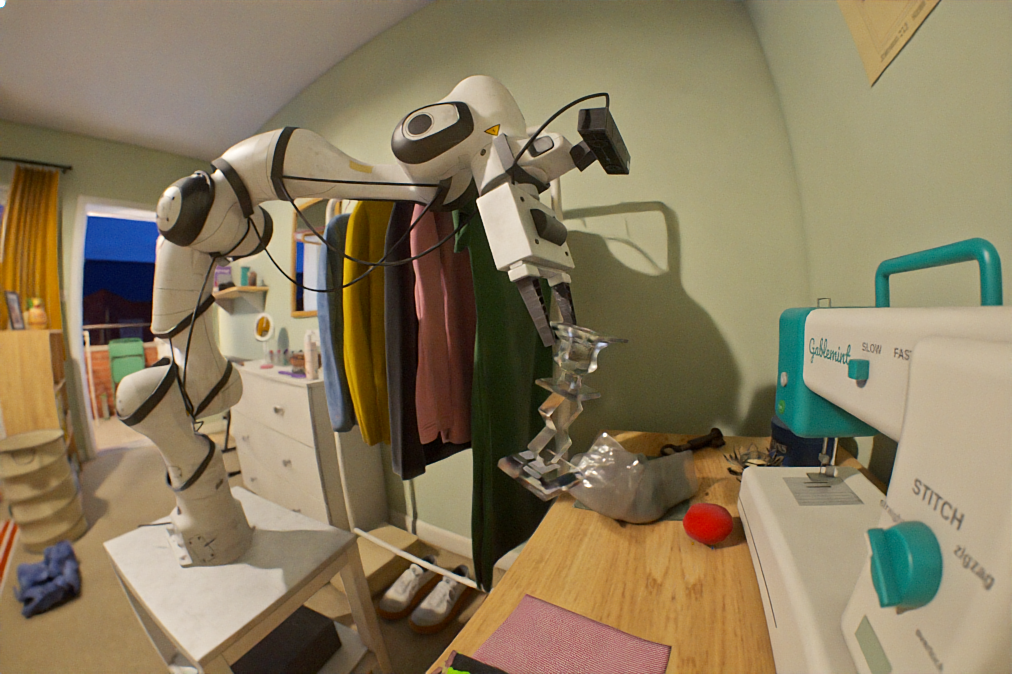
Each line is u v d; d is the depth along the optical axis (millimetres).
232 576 398
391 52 1344
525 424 784
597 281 965
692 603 235
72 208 1300
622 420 945
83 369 1524
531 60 1017
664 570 290
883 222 356
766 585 205
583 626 230
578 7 919
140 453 1724
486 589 603
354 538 584
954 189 191
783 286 727
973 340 66
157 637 354
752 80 703
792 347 287
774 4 498
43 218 1039
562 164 365
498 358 661
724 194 784
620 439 696
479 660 198
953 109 158
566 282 419
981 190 151
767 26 585
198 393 448
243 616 323
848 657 87
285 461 1193
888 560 77
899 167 288
